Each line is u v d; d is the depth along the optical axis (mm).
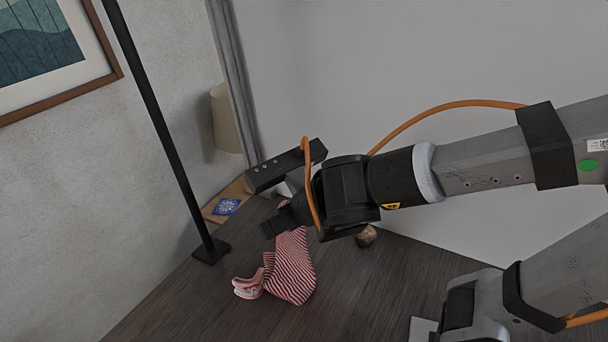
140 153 1142
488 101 311
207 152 1410
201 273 686
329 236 362
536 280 322
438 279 627
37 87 841
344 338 554
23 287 931
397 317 575
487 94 476
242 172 1645
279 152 776
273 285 609
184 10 1160
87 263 1072
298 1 544
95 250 1085
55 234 969
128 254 1194
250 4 593
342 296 616
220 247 722
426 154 293
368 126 609
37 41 820
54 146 914
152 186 1214
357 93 583
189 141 1313
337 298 614
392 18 484
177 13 1140
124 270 1196
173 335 585
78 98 938
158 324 604
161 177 1239
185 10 1164
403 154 307
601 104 239
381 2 480
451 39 460
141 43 1056
